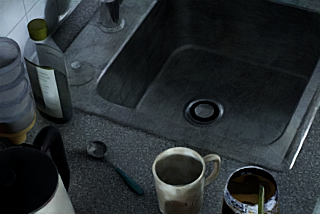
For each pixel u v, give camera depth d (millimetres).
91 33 1591
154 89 1717
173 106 1679
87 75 1497
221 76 1735
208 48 1793
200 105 1673
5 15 1424
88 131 1411
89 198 1307
